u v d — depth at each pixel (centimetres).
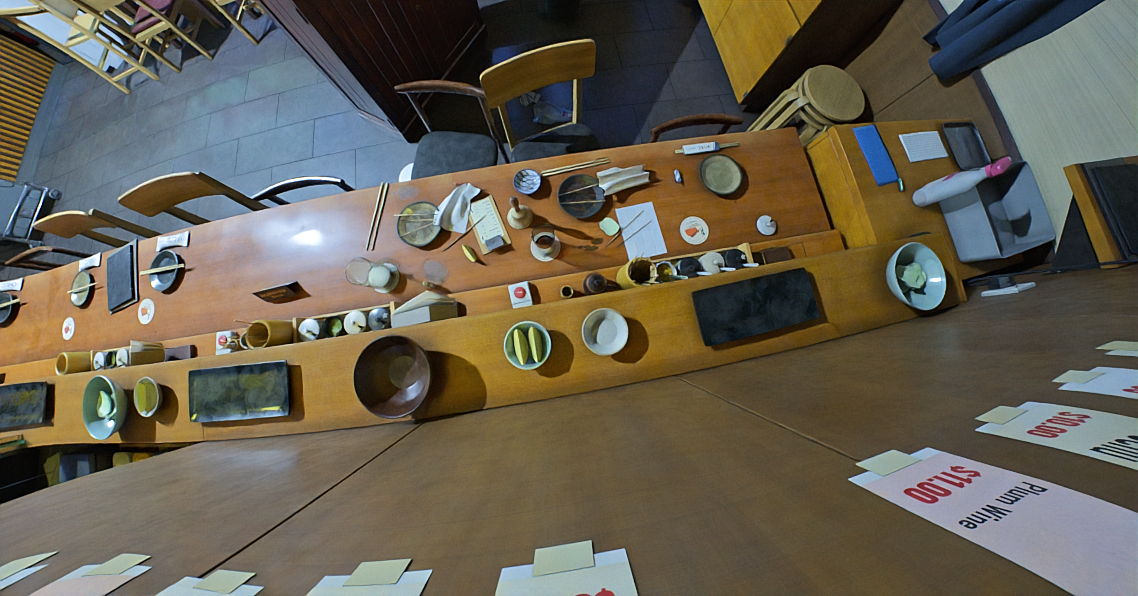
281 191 107.0
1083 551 8.0
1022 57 74.5
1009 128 84.8
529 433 40.1
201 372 55.7
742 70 171.0
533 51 99.7
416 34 148.6
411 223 96.1
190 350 84.4
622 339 57.4
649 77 193.4
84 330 88.3
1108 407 14.0
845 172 92.8
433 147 134.7
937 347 38.2
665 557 15.5
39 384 53.3
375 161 180.8
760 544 14.9
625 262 95.5
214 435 54.7
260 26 202.0
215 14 189.7
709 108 189.8
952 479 14.5
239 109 188.1
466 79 191.8
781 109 150.0
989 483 12.8
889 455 18.9
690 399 42.3
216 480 33.3
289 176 178.8
